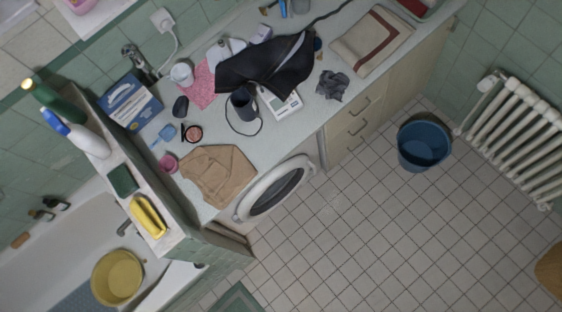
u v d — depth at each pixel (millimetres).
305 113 1600
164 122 1676
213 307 2301
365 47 1625
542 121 1603
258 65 1667
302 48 1671
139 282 2167
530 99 1600
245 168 1550
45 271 2217
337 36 1681
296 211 2400
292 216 2397
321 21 1712
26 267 2087
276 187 2170
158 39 1632
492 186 2287
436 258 2218
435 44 1874
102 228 2264
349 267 2267
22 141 1556
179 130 1655
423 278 2197
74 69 1469
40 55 1338
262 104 1637
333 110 1587
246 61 1654
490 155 2092
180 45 1741
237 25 1765
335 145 2017
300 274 2292
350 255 2287
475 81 1981
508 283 2134
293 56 1677
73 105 1370
